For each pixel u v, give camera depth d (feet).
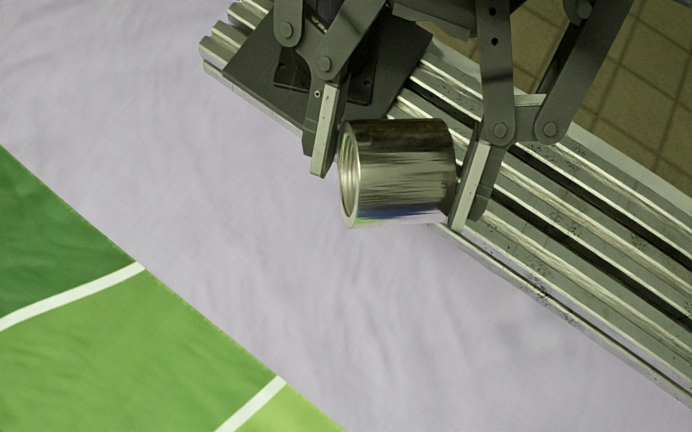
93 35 1.607
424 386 1.260
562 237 1.335
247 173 1.452
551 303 1.312
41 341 1.255
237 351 1.269
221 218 1.399
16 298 1.290
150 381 1.234
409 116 1.423
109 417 1.200
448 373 1.274
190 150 1.471
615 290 1.263
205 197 1.419
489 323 1.324
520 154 1.424
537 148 1.403
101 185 1.419
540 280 1.273
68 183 1.417
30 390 1.210
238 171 1.453
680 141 5.191
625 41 5.641
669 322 1.238
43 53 1.576
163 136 1.484
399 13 0.692
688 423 1.249
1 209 1.377
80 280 1.316
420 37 1.500
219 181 1.439
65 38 1.599
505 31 0.651
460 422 1.233
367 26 0.684
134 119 1.501
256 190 1.434
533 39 5.583
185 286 1.326
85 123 1.489
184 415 1.210
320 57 0.729
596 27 0.642
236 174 1.449
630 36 5.673
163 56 1.587
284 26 0.719
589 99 5.324
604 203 1.364
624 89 5.394
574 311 1.302
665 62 5.566
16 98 1.512
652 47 5.634
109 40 1.602
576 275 1.284
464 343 1.303
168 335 1.276
